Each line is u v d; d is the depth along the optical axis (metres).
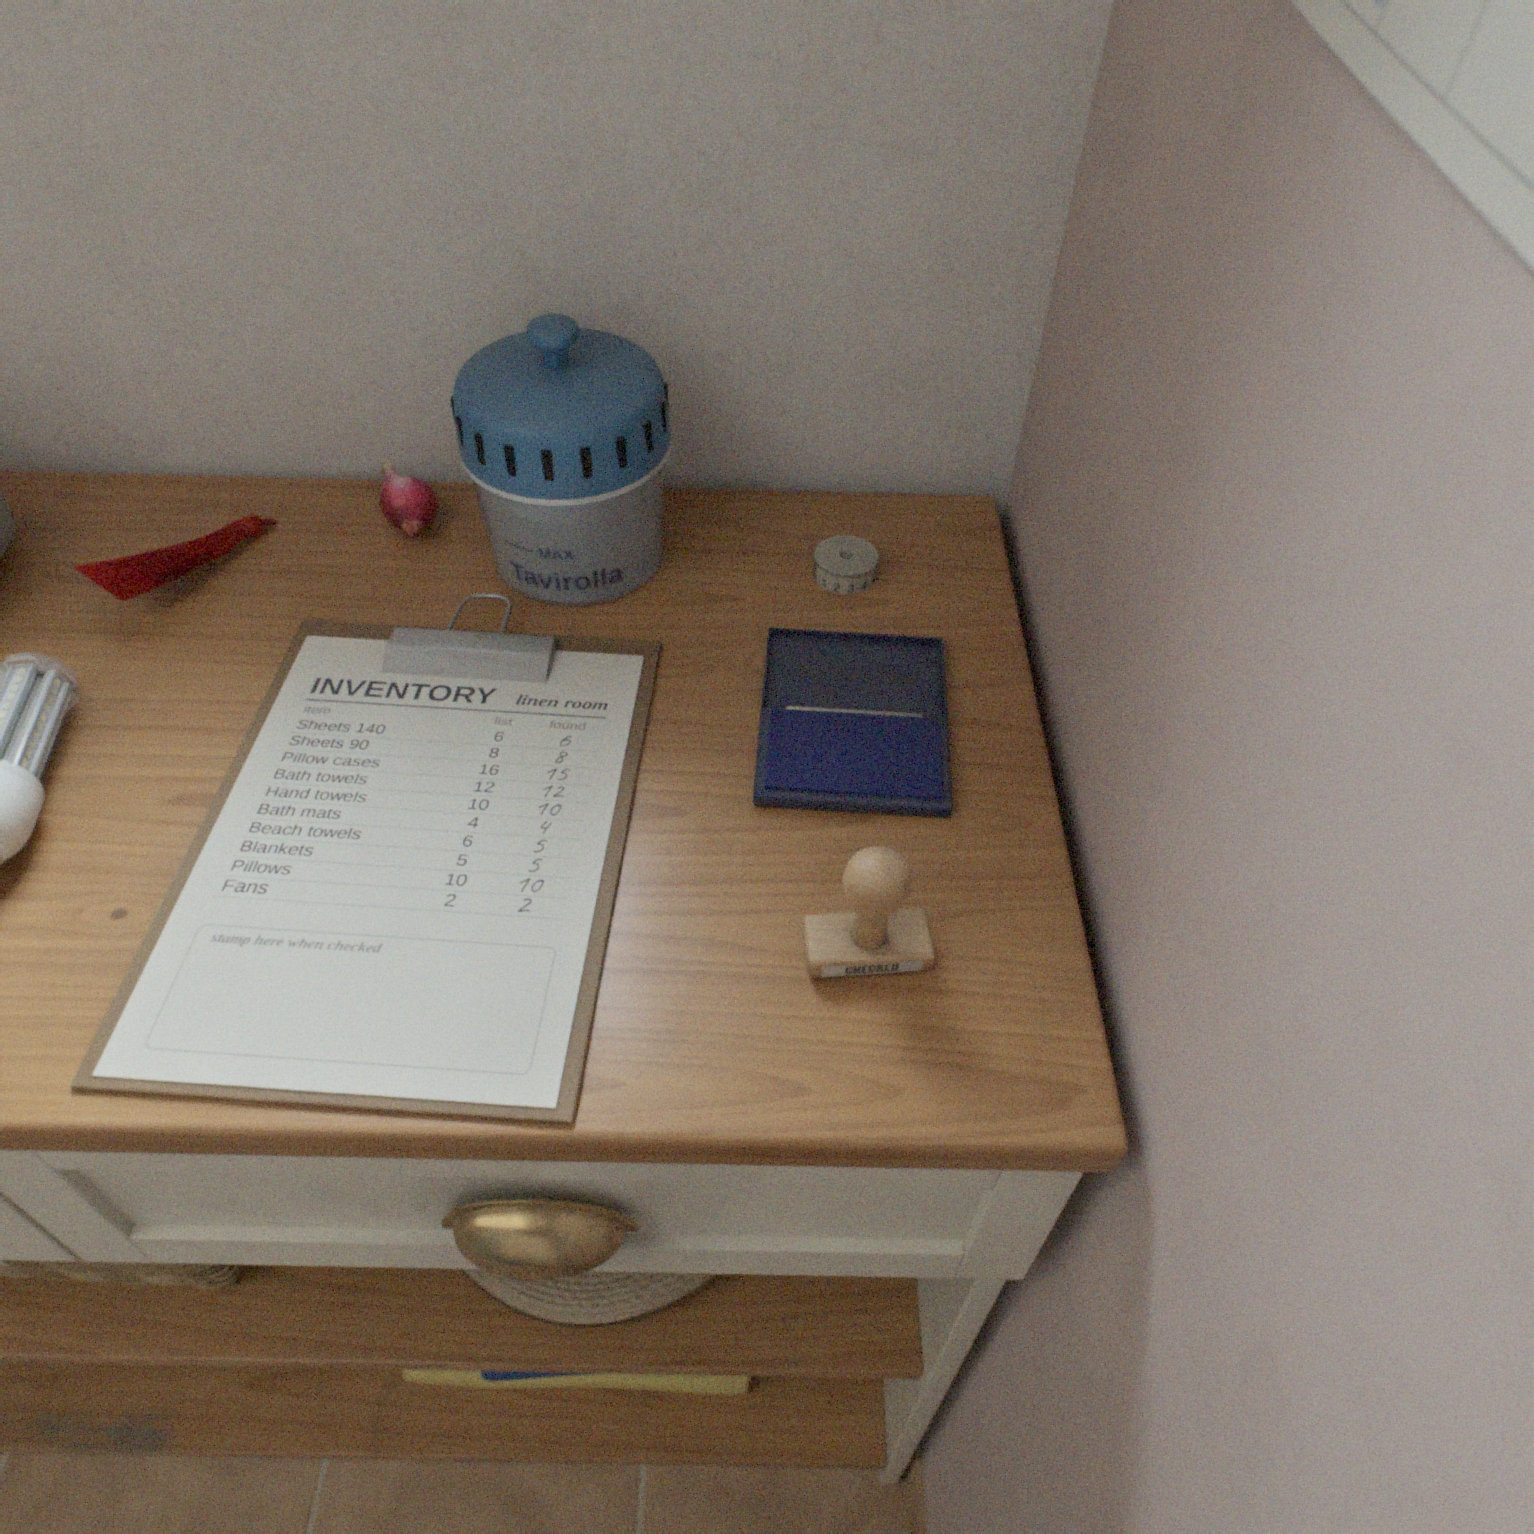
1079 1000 0.562
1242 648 0.437
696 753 0.665
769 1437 1.151
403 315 0.759
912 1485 1.152
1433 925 0.311
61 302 0.755
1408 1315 0.318
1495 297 0.291
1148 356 0.552
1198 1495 0.460
